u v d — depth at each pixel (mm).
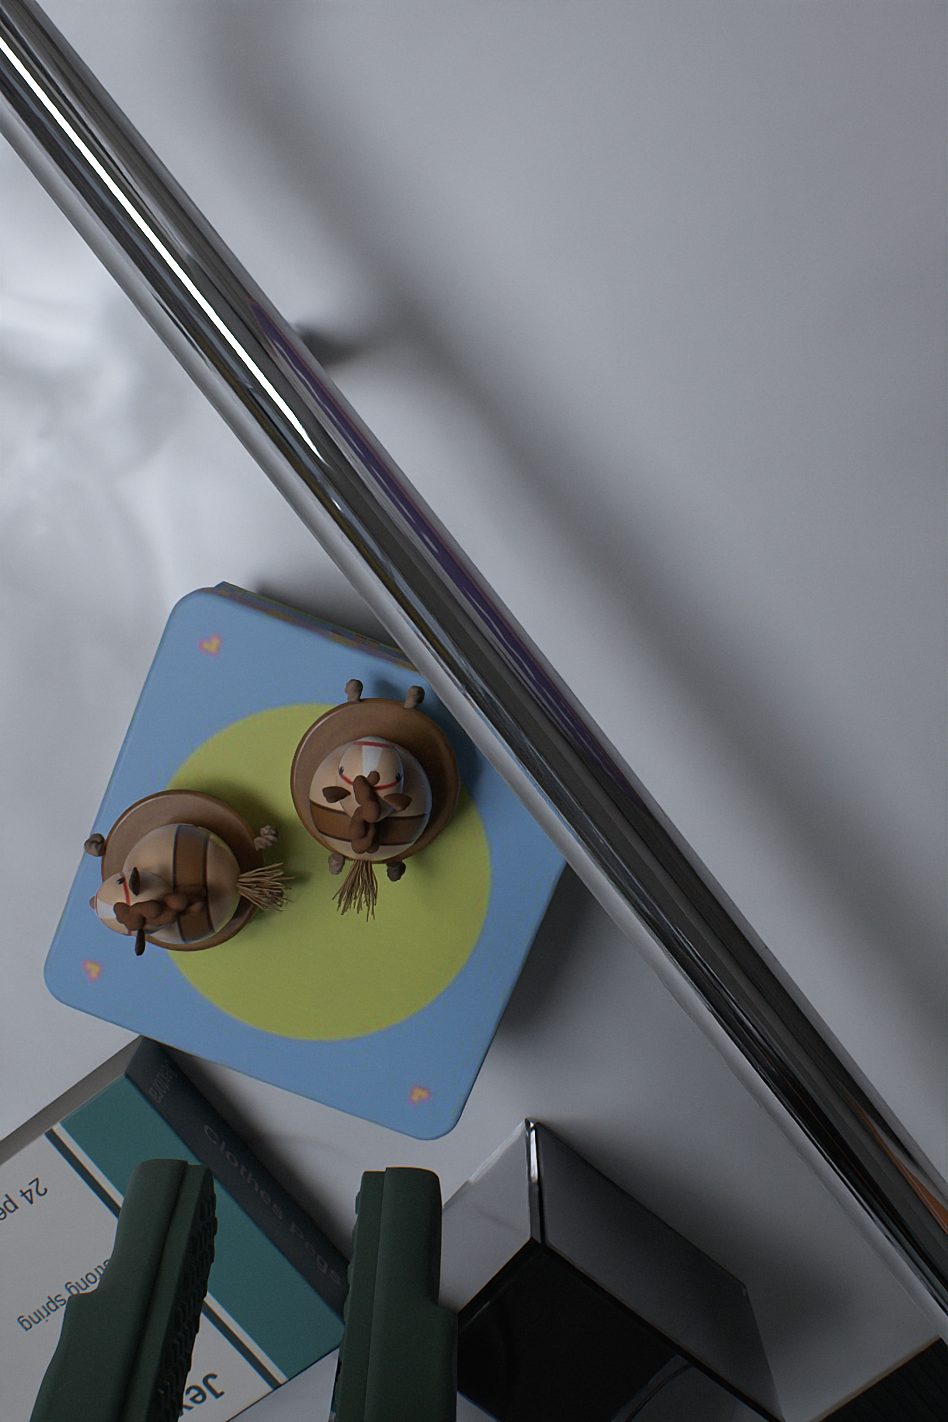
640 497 153
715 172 149
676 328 151
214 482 458
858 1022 160
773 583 154
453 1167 485
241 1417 496
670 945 125
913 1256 129
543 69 148
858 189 149
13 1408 458
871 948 159
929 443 152
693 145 149
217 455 457
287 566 461
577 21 147
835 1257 490
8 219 448
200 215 120
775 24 147
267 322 119
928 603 154
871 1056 160
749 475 153
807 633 155
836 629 155
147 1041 471
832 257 150
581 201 149
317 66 147
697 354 151
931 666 155
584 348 151
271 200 149
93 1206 450
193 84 148
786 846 157
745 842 157
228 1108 482
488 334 151
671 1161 485
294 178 149
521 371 151
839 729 156
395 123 148
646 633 155
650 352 151
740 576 154
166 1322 227
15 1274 452
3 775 469
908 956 159
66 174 118
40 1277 452
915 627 155
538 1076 482
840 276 150
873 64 148
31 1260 452
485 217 149
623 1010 479
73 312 452
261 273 150
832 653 155
